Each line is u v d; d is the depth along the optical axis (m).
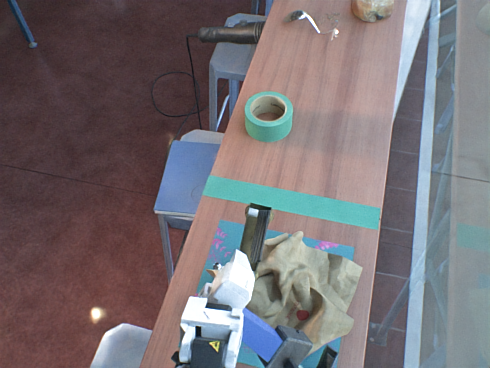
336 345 0.762
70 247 2.103
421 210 1.970
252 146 0.995
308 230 0.881
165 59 2.757
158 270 2.025
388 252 1.876
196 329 0.477
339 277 0.819
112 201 2.228
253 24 1.542
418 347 1.667
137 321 1.906
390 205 1.994
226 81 2.638
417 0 1.590
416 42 1.718
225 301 0.497
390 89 1.070
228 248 0.865
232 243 0.871
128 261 2.054
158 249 2.080
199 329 0.477
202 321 0.466
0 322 1.926
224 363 0.439
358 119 1.025
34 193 2.271
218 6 3.012
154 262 2.047
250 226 0.636
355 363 0.747
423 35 2.574
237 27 1.565
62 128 2.493
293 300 0.773
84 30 2.932
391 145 2.168
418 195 2.011
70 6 3.072
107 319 1.916
